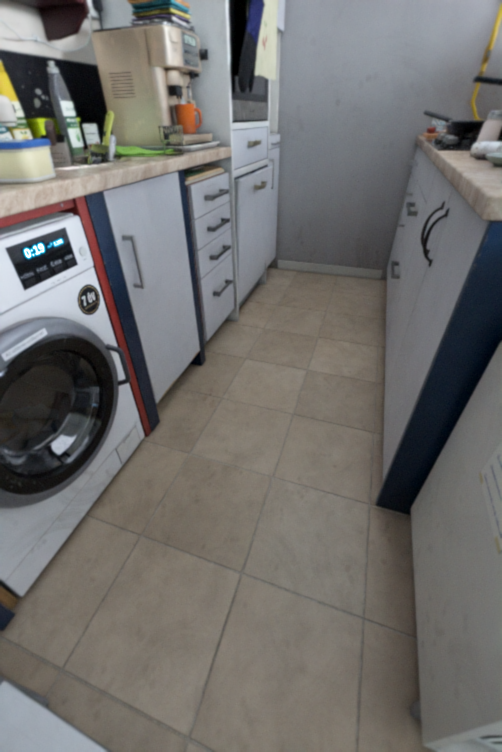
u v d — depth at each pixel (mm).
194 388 1580
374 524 1041
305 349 1828
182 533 1029
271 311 2191
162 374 1349
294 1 1857
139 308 1121
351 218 2401
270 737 688
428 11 1720
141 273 1034
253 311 2196
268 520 1058
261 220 2094
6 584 833
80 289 872
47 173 751
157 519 1067
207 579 925
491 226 556
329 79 2000
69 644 816
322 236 2539
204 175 1406
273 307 2237
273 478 1180
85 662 788
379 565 946
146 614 862
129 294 1058
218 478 1184
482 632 502
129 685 755
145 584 918
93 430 979
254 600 883
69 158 950
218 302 1767
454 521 676
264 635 823
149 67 1196
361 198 2308
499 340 658
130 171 931
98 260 913
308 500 1110
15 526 819
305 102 2101
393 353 1348
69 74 1337
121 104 1299
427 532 816
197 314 1557
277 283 2557
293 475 1188
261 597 888
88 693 745
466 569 589
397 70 1883
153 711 721
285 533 1024
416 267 1205
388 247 2433
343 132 2127
